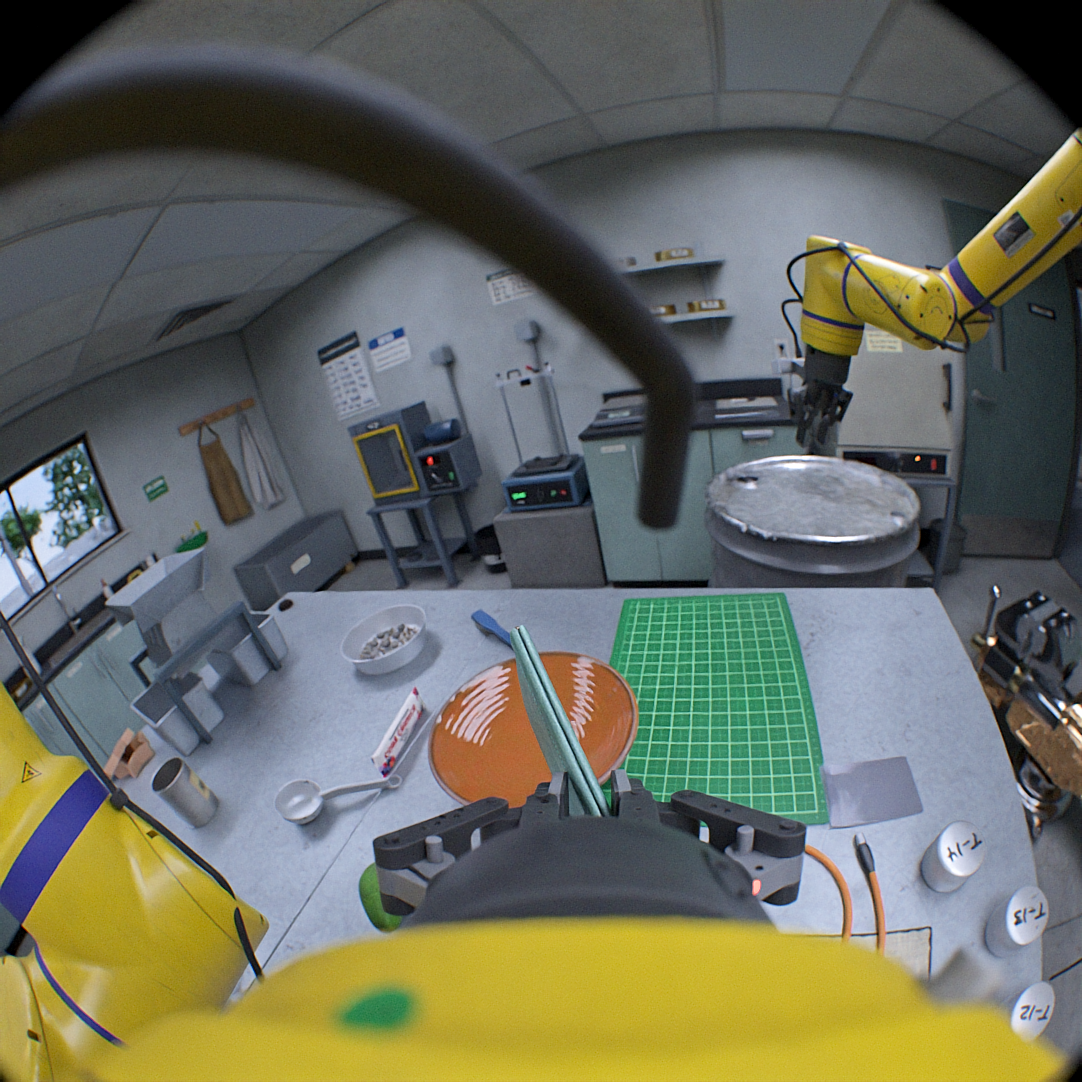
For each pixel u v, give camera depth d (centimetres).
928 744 38.8
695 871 5.6
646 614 77.1
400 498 283.3
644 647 69.9
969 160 61.1
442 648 84.1
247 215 119.5
